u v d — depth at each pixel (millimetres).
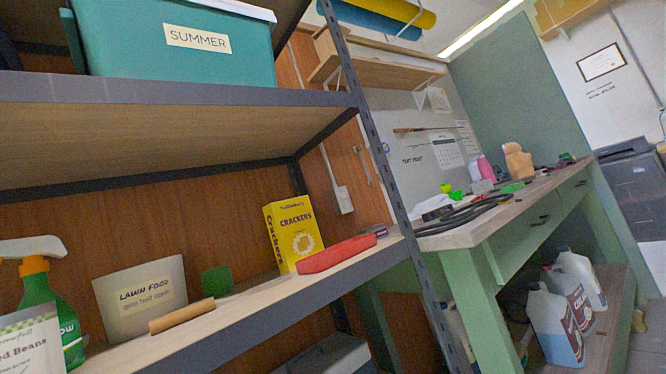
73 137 490
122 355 406
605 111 2755
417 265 639
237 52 618
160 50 517
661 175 2148
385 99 1582
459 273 675
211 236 823
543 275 1154
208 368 355
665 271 1774
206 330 392
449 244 619
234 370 752
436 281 774
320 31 1223
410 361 1106
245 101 511
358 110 742
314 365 704
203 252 797
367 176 1254
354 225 1157
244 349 385
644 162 2206
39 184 624
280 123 724
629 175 2283
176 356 340
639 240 2301
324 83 1302
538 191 903
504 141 2007
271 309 423
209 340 365
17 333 310
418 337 1170
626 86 2618
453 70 2214
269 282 620
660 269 1810
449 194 1402
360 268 545
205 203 842
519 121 1914
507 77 1929
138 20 503
